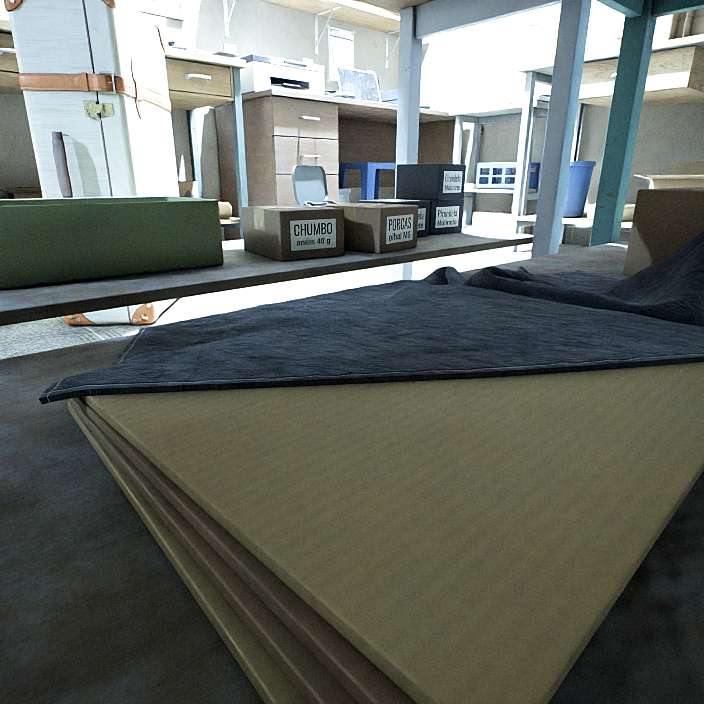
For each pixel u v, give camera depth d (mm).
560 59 1163
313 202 2404
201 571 187
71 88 1112
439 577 157
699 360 339
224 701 148
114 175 1180
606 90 2117
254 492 199
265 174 2497
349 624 140
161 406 273
